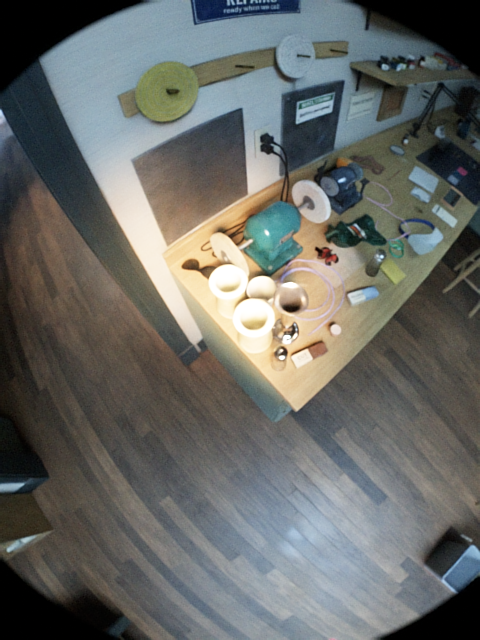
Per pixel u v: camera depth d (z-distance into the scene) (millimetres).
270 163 959
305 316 887
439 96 1286
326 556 1299
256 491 1484
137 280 931
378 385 1676
